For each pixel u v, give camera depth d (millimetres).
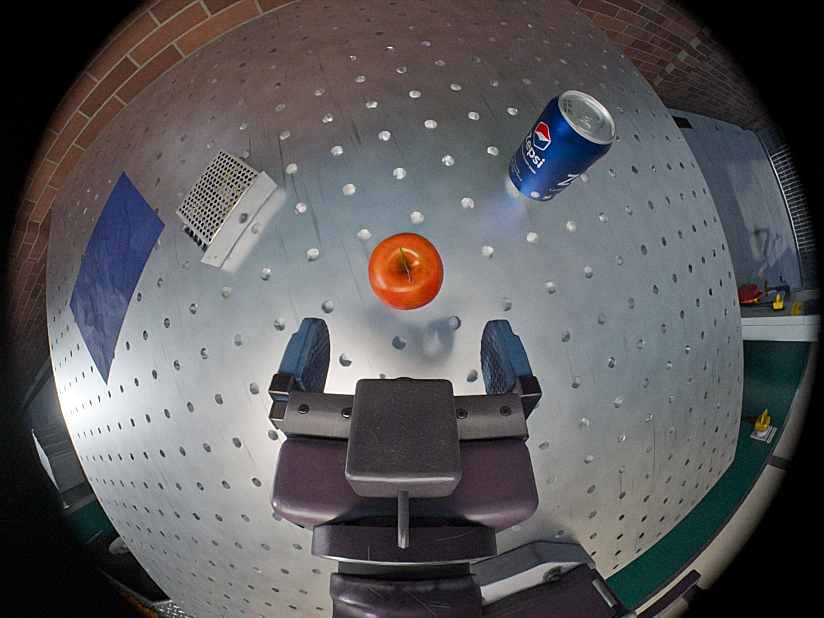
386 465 70
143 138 267
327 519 74
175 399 254
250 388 260
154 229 261
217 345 258
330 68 274
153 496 244
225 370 258
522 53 282
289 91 272
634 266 271
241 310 261
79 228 258
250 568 244
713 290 274
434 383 91
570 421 262
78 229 258
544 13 291
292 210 266
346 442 97
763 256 1174
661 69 741
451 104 274
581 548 243
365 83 274
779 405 410
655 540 255
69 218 257
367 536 65
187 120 269
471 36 281
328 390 259
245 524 249
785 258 1209
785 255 1211
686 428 264
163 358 256
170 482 248
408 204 268
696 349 269
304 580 246
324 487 81
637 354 267
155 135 267
